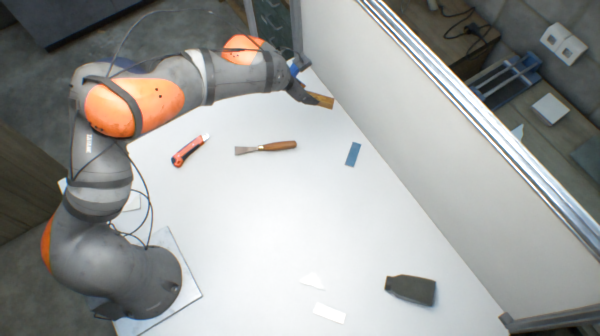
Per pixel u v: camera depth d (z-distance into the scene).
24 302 2.179
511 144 0.835
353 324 1.280
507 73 1.604
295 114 1.608
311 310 1.303
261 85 1.042
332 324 1.283
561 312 0.979
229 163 1.532
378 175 1.486
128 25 2.979
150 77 0.844
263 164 1.524
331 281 1.338
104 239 0.974
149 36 2.924
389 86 1.192
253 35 1.417
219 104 1.643
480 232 1.156
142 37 2.923
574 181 1.429
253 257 1.382
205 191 1.489
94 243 0.957
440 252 1.362
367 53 1.206
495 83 1.586
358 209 1.436
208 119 1.616
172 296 1.300
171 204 1.473
